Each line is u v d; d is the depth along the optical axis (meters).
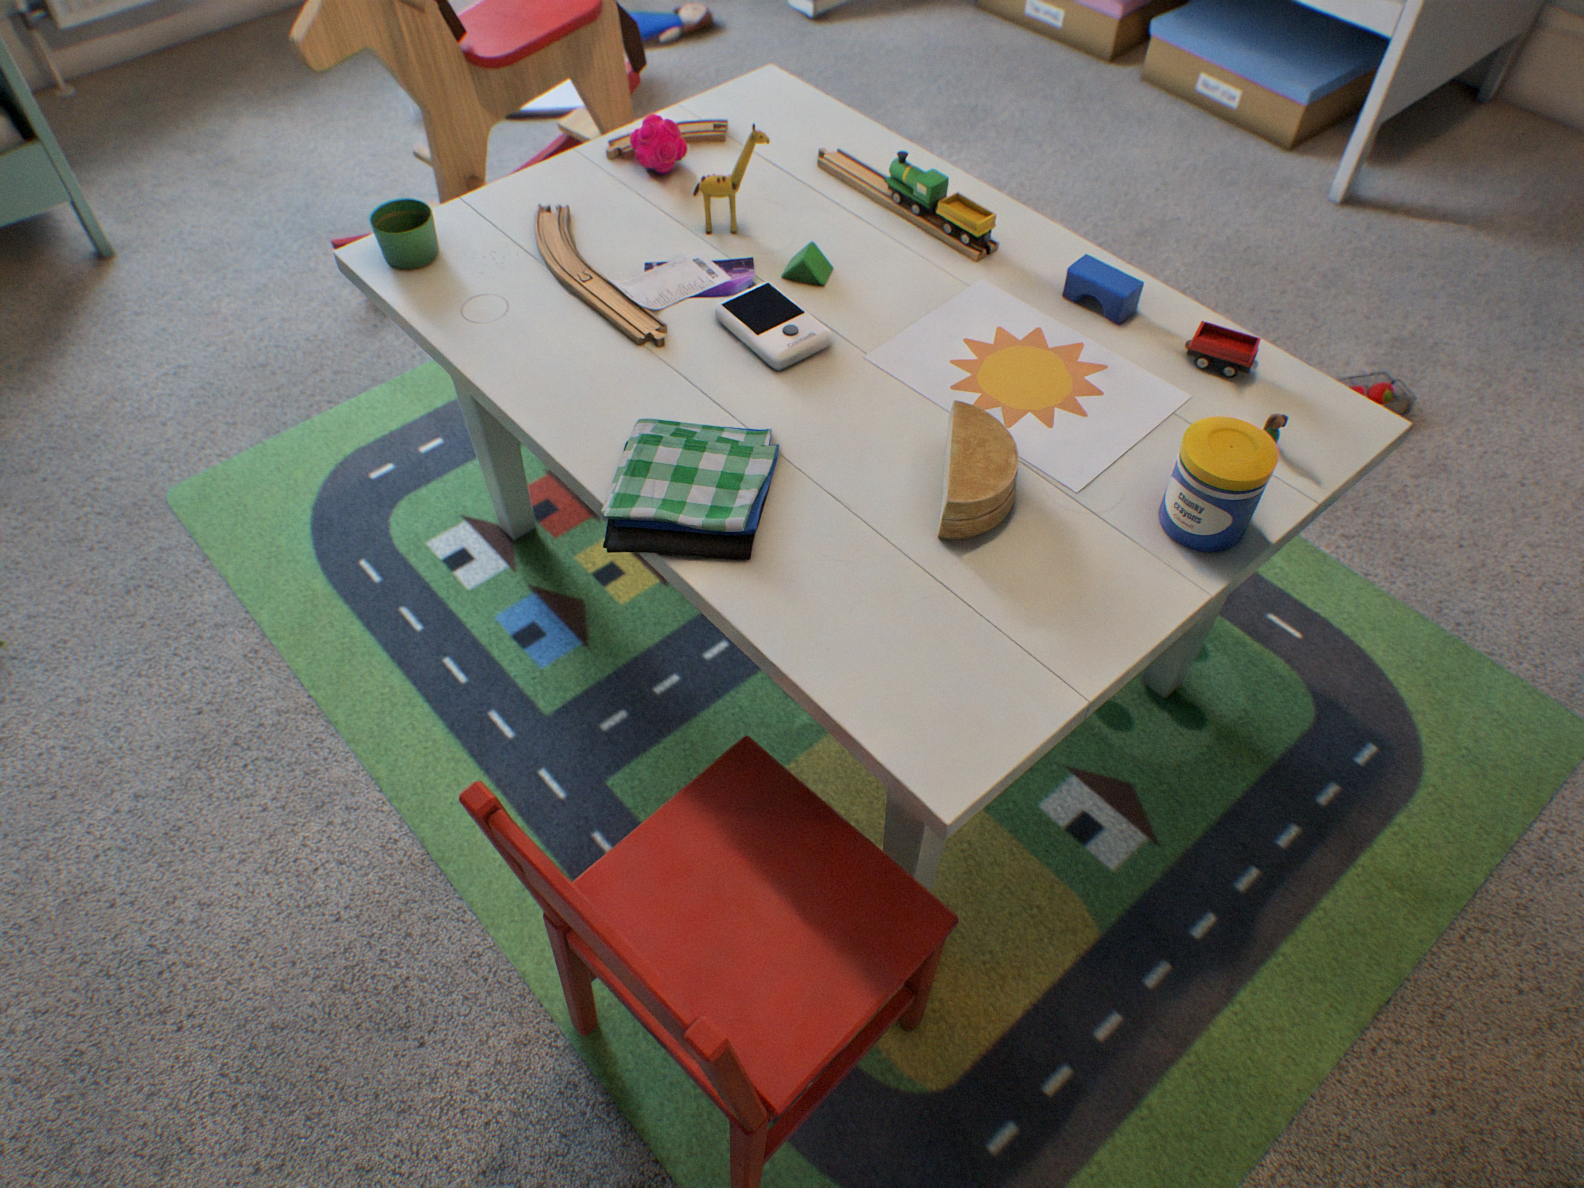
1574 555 1.789
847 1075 1.296
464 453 1.922
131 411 1.993
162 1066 1.307
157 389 2.029
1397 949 1.390
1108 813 1.503
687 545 1.117
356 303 2.183
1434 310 2.172
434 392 2.017
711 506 1.142
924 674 1.032
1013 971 1.371
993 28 2.880
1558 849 1.477
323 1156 1.248
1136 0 2.685
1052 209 2.381
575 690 1.623
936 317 1.350
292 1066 1.307
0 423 1.974
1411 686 1.629
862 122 1.627
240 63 2.765
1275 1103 1.280
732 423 1.237
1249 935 1.399
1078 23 2.767
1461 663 1.654
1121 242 2.308
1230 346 1.273
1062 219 2.359
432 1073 1.302
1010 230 1.462
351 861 1.465
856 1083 1.291
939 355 1.307
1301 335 2.125
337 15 1.745
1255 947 1.390
